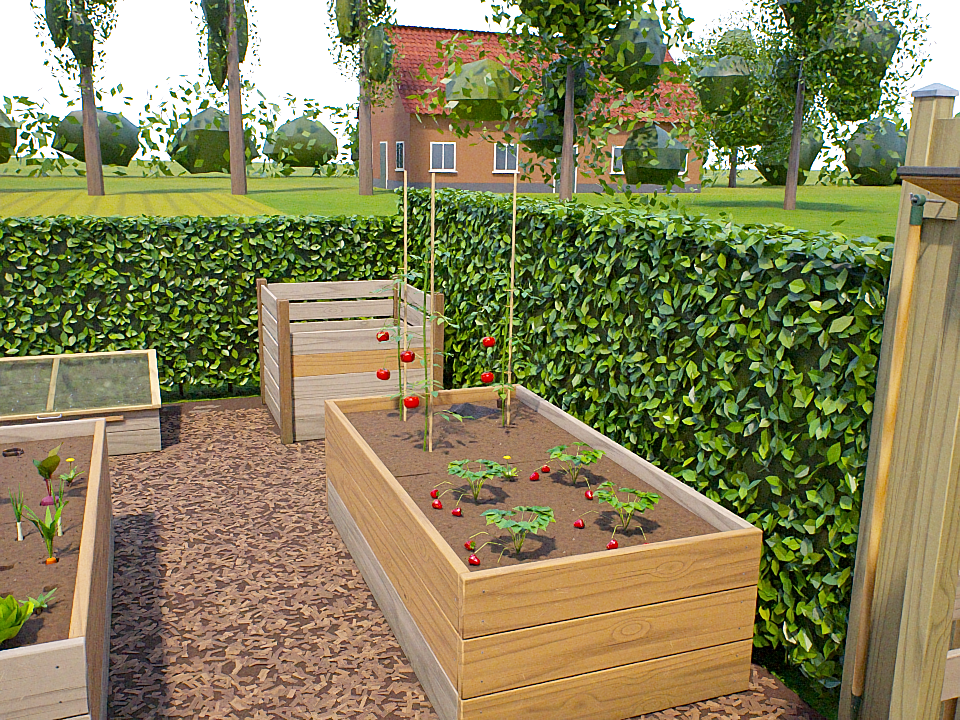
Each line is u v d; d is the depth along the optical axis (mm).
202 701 2774
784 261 2752
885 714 2509
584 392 4018
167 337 5929
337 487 3959
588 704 2652
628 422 3729
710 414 3183
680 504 3114
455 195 5560
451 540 2787
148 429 5007
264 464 4881
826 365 2575
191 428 5494
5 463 3403
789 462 2757
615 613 2615
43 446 3601
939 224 2233
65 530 2820
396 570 3070
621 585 2601
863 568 2522
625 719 2721
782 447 2810
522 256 4561
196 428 5497
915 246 2170
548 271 4267
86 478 3264
